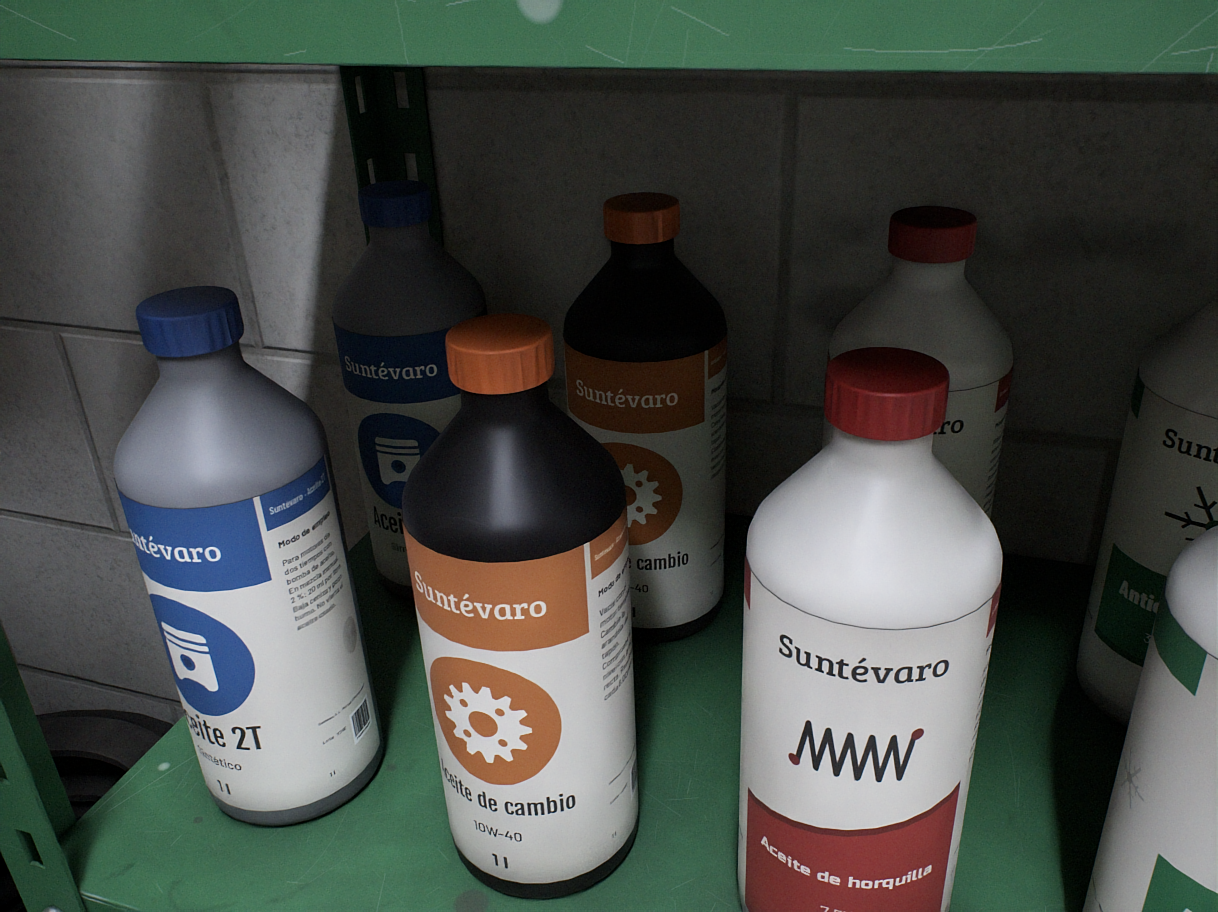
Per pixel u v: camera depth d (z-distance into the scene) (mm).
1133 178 559
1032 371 623
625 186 654
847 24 205
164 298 422
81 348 875
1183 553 342
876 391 321
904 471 335
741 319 669
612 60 224
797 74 590
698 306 533
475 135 671
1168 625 334
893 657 335
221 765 483
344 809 509
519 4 225
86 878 479
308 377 809
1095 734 533
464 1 228
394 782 523
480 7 228
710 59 217
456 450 381
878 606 329
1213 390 445
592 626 399
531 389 375
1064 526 661
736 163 624
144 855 489
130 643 1041
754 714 384
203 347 411
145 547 432
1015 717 545
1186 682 326
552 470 378
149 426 420
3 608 1085
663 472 552
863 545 332
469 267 717
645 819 496
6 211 833
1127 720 529
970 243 478
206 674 455
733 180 629
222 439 416
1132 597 505
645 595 589
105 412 901
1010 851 472
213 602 435
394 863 479
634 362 522
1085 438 631
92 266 829
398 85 673
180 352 409
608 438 548
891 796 364
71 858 490
